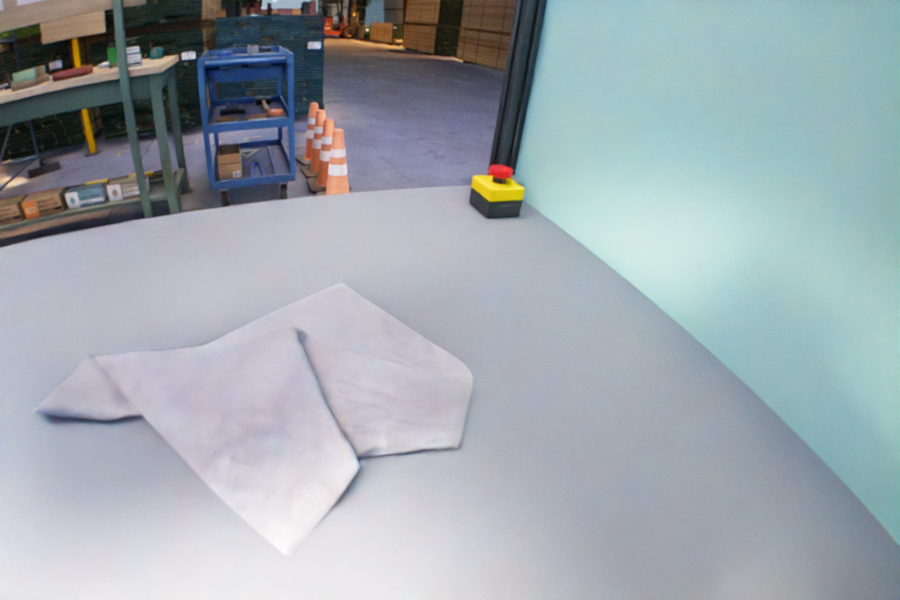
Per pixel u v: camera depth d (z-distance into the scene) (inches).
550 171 28.32
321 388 14.10
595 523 11.63
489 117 208.84
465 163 136.54
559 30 24.11
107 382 12.72
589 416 15.16
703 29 15.49
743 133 15.35
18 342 13.88
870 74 9.60
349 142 144.14
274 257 21.48
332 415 12.72
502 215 28.41
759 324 16.43
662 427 14.96
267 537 10.19
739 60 14.44
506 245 25.32
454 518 11.49
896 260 10.38
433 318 18.87
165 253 20.75
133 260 19.90
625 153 22.01
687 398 16.35
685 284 20.05
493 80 370.10
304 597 9.09
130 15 104.80
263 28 135.50
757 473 13.27
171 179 76.97
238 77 77.08
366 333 17.47
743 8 13.35
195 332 16.24
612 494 12.49
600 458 13.64
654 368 17.72
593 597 9.74
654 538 11.22
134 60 62.18
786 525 11.38
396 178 117.87
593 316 20.41
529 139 29.67
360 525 10.97
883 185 10.34
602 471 13.21
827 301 13.27
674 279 20.66
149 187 79.69
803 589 9.37
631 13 18.85
